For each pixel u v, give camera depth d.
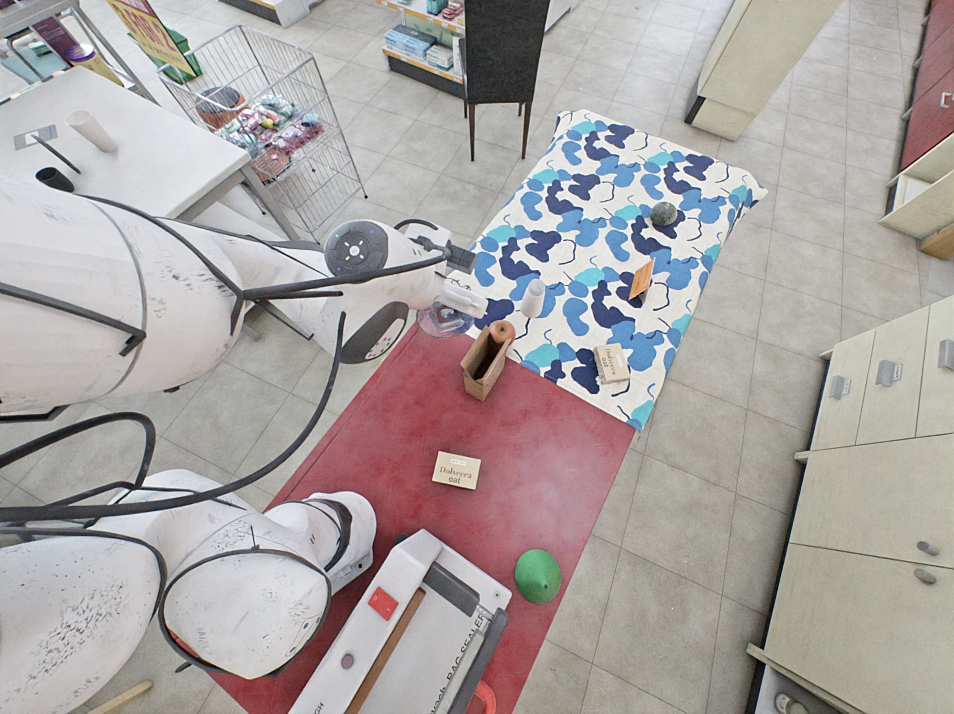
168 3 3.150
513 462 0.710
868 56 2.956
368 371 1.763
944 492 1.010
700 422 1.680
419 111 2.588
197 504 0.329
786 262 2.072
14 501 1.503
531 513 0.673
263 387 1.722
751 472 1.591
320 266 0.397
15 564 0.188
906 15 3.235
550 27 3.073
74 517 0.155
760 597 1.399
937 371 1.210
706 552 1.460
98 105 1.390
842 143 2.506
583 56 2.901
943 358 1.184
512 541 0.653
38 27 1.552
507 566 0.637
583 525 0.665
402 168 2.346
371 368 1.769
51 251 0.133
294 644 0.305
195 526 0.314
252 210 2.180
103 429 1.630
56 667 0.182
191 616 0.287
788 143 2.498
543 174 1.035
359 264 0.335
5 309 0.122
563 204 0.993
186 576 0.296
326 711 0.378
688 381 1.764
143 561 0.238
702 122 2.512
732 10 2.202
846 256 2.096
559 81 2.758
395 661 0.565
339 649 0.399
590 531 0.662
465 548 0.648
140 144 1.303
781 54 2.026
